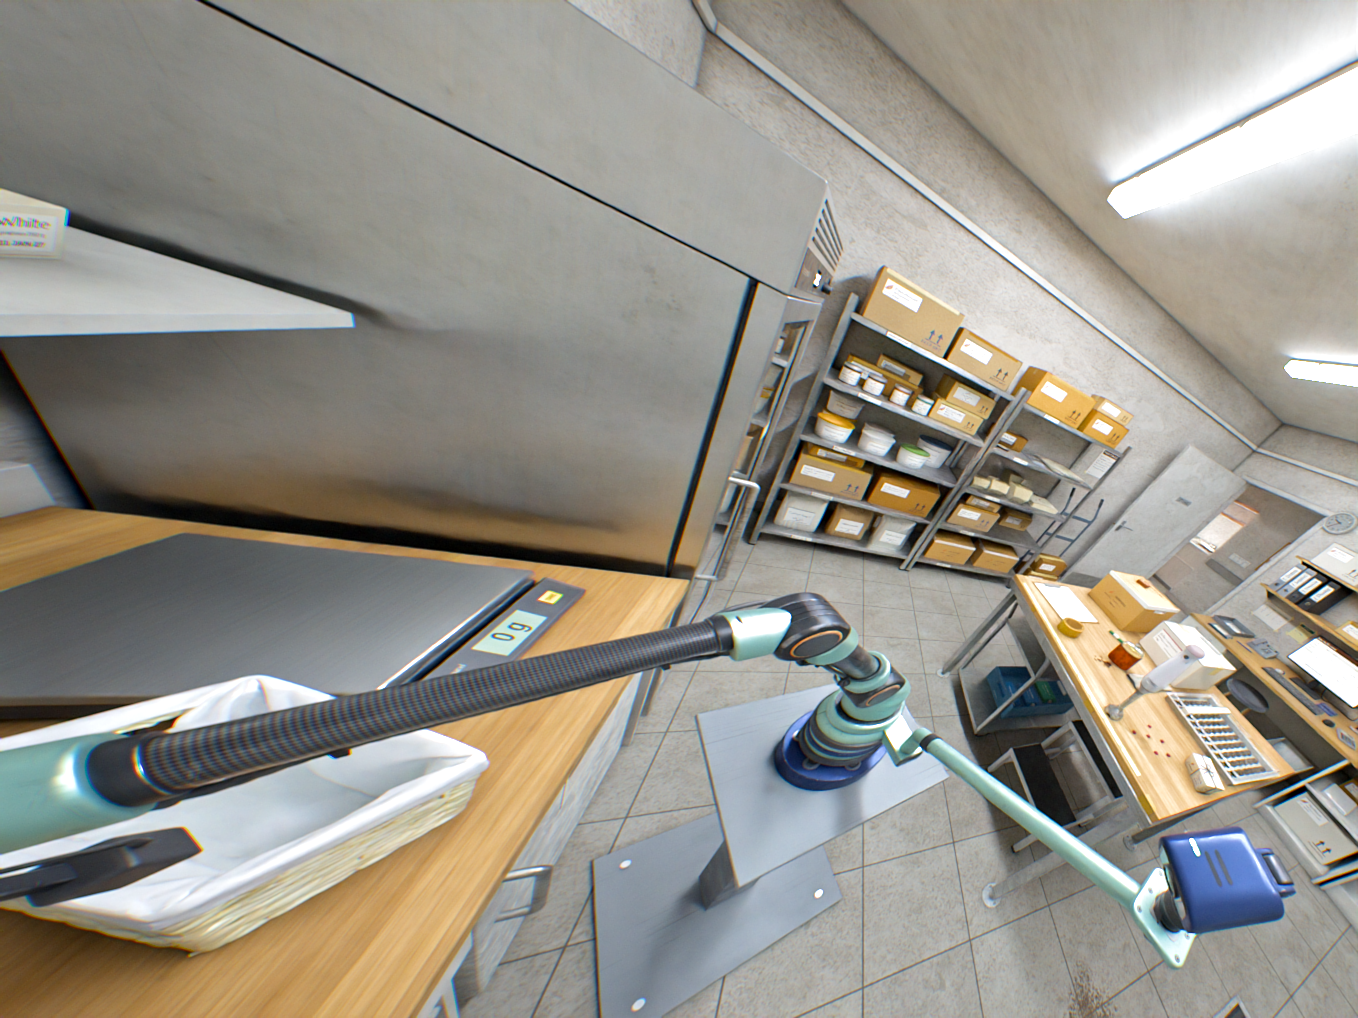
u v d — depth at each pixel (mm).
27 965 287
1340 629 2577
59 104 360
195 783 160
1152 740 1152
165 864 192
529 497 693
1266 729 2936
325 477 590
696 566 893
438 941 368
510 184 466
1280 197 1232
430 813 403
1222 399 3228
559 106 441
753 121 1509
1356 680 2499
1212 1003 1311
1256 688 3027
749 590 1957
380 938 357
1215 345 2678
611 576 792
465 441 613
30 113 358
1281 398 3025
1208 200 1403
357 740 186
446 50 399
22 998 278
